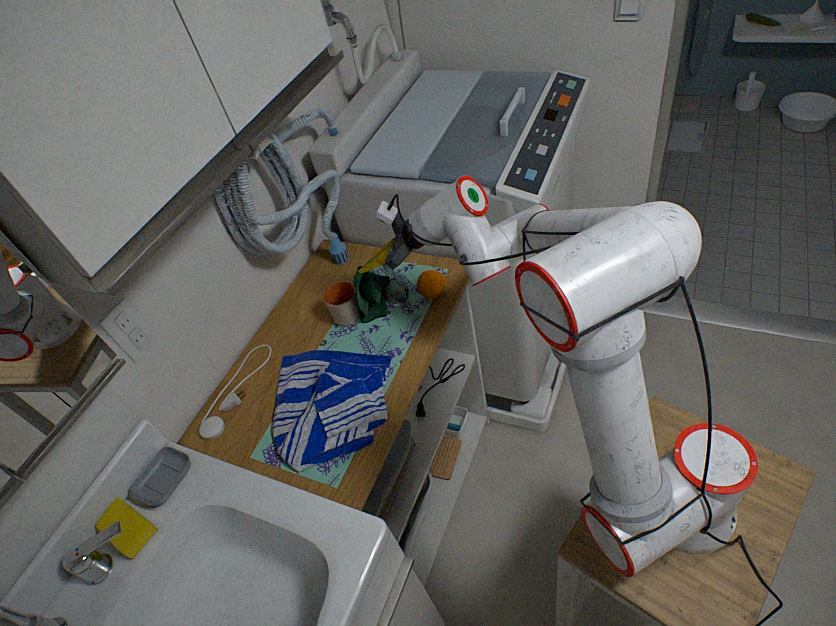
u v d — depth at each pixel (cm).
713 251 234.9
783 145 272.1
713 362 200.0
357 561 92.6
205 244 118.7
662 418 111.1
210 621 105.1
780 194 250.2
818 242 227.8
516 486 182.9
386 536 96.3
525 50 161.0
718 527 89.5
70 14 61.7
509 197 123.3
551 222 89.8
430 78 162.8
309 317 138.3
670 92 153.7
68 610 95.7
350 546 94.5
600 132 171.1
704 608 88.4
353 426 110.8
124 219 72.9
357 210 145.4
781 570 153.1
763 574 90.0
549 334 66.1
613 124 167.5
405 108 153.6
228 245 125.1
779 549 91.9
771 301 212.8
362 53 160.3
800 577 151.1
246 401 124.3
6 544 89.9
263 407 122.4
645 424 71.2
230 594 107.7
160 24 72.3
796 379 189.8
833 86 283.6
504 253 100.4
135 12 68.8
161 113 75.0
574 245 61.8
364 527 96.3
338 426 110.7
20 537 91.9
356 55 138.1
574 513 173.8
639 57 150.3
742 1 271.8
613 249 60.4
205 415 123.3
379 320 133.3
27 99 59.3
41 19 59.0
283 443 111.3
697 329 65.2
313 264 151.4
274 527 100.8
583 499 86.1
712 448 83.8
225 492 105.6
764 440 178.0
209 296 122.6
